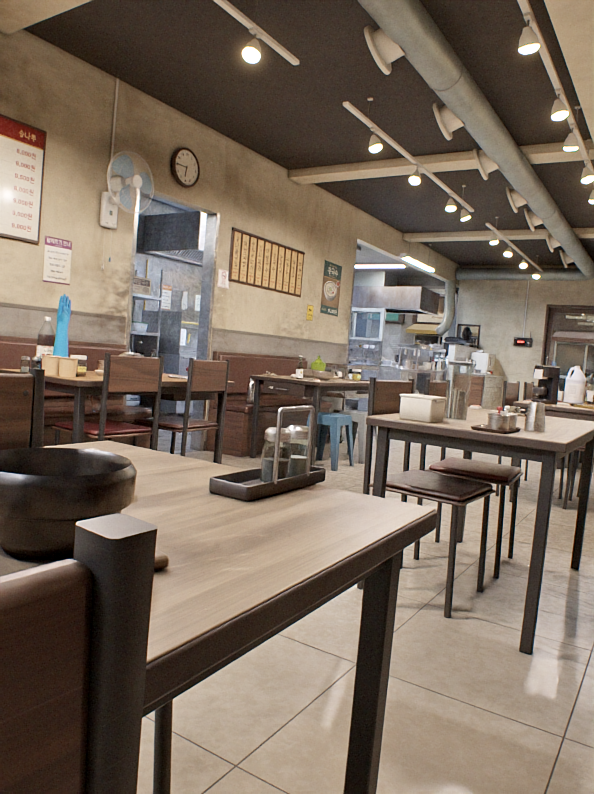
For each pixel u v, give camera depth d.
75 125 3.955
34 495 0.473
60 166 3.898
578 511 2.870
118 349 4.366
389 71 3.067
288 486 0.900
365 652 0.854
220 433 3.765
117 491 0.516
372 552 0.678
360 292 11.312
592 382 4.533
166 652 0.401
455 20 3.141
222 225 5.315
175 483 0.896
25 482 0.473
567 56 2.913
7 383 1.069
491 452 2.029
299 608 0.546
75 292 4.109
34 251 3.812
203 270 5.331
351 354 11.419
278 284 6.108
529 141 4.740
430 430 2.099
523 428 2.239
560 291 9.975
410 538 0.782
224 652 0.453
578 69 3.029
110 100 4.166
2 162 3.539
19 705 0.180
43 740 0.189
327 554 0.629
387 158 5.464
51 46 3.734
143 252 7.031
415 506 0.873
